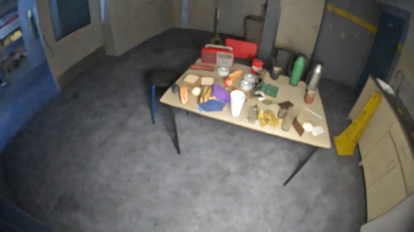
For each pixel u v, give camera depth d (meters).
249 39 3.618
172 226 1.099
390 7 1.246
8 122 1.470
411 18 0.748
